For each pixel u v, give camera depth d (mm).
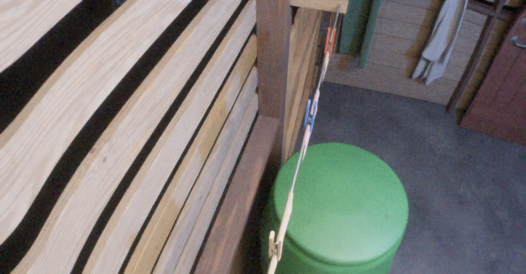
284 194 944
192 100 614
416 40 2364
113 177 417
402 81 2677
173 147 575
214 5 614
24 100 2726
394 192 953
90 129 2501
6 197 245
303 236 864
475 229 1996
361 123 2598
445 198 2159
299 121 2293
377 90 2819
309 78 2414
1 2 213
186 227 727
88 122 2549
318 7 871
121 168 432
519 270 1793
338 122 2602
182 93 2779
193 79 2900
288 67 1136
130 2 382
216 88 723
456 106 2701
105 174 399
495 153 2413
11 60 226
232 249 888
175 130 568
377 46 2498
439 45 2107
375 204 919
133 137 445
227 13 690
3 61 220
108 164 401
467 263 1844
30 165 269
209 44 632
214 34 646
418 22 2252
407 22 2284
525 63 1936
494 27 2048
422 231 2005
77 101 324
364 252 837
